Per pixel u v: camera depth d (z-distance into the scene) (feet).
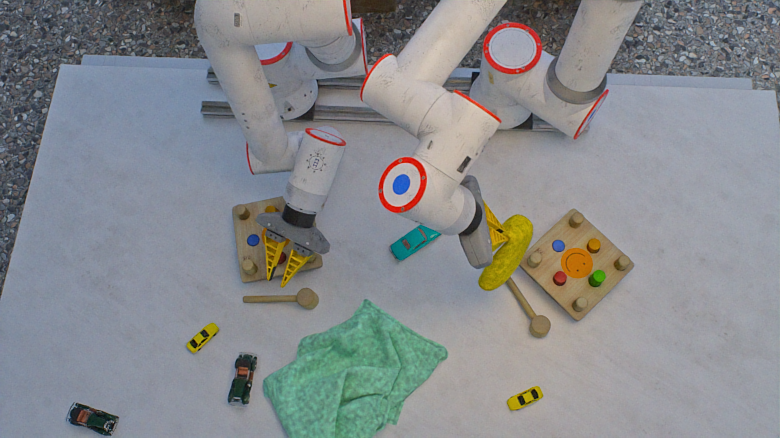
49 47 8.222
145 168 5.054
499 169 4.919
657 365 4.429
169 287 4.752
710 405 4.335
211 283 4.747
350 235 4.812
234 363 4.562
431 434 4.358
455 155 2.912
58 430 4.475
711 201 4.768
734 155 4.869
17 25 8.347
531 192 4.852
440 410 4.403
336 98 5.167
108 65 5.367
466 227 3.226
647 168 4.869
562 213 4.791
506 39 4.328
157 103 5.226
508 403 4.364
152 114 5.197
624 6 3.362
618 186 4.835
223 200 4.943
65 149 5.136
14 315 4.740
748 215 4.723
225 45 3.232
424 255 4.740
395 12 8.151
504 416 4.372
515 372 4.457
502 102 4.621
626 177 4.854
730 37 7.831
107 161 5.087
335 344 4.491
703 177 4.827
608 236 4.722
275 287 4.716
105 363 4.603
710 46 7.806
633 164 4.883
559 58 4.018
